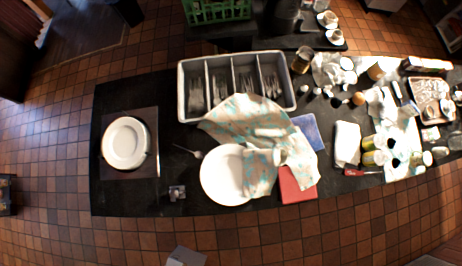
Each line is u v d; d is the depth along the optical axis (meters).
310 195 0.769
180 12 2.168
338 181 0.826
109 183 0.836
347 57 0.975
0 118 1.920
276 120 0.837
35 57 2.100
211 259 1.549
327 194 0.814
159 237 1.595
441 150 0.770
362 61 0.970
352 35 2.074
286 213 1.636
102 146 0.836
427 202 1.586
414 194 1.618
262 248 1.569
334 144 0.858
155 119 0.902
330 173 0.835
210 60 0.880
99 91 0.949
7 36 1.563
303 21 0.923
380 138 0.765
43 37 2.240
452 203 1.556
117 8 1.733
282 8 0.789
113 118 0.908
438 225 1.510
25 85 1.998
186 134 0.885
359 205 1.626
